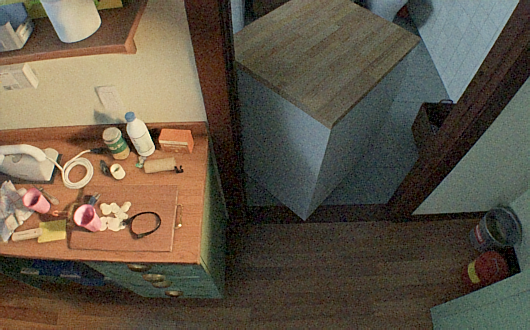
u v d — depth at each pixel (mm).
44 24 672
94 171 1114
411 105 2509
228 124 1145
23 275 1577
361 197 2088
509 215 1789
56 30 611
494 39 1934
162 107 1080
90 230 987
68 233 993
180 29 822
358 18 1558
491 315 1187
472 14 2142
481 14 2037
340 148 1549
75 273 1447
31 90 967
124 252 969
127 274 1247
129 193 1058
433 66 2768
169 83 988
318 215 2020
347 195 2094
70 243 962
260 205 2049
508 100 1037
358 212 2034
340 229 1975
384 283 1806
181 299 1745
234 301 1749
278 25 1506
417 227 1984
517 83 963
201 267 1110
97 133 1160
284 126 1452
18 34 607
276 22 1518
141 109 1084
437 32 2678
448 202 1805
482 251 1869
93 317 1668
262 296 1766
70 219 1018
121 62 904
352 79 1326
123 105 1055
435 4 2656
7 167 1042
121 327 1651
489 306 1206
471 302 1333
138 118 1123
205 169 1134
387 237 1950
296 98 1263
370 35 1488
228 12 832
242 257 1877
